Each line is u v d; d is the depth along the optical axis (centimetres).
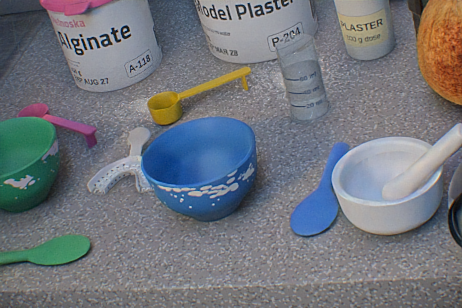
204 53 130.0
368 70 117.7
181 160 105.1
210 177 105.2
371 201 89.8
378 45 118.4
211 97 120.7
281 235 96.9
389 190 93.2
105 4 121.4
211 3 122.2
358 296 90.2
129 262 98.6
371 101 112.3
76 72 127.8
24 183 105.3
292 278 91.5
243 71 119.4
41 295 98.2
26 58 140.4
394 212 89.4
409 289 88.7
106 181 110.1
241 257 95.5
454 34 99.9
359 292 89.9
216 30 124.5
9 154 114.3
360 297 90.2
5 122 113.3
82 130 116.6
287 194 101.9
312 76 109.1
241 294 92.8
